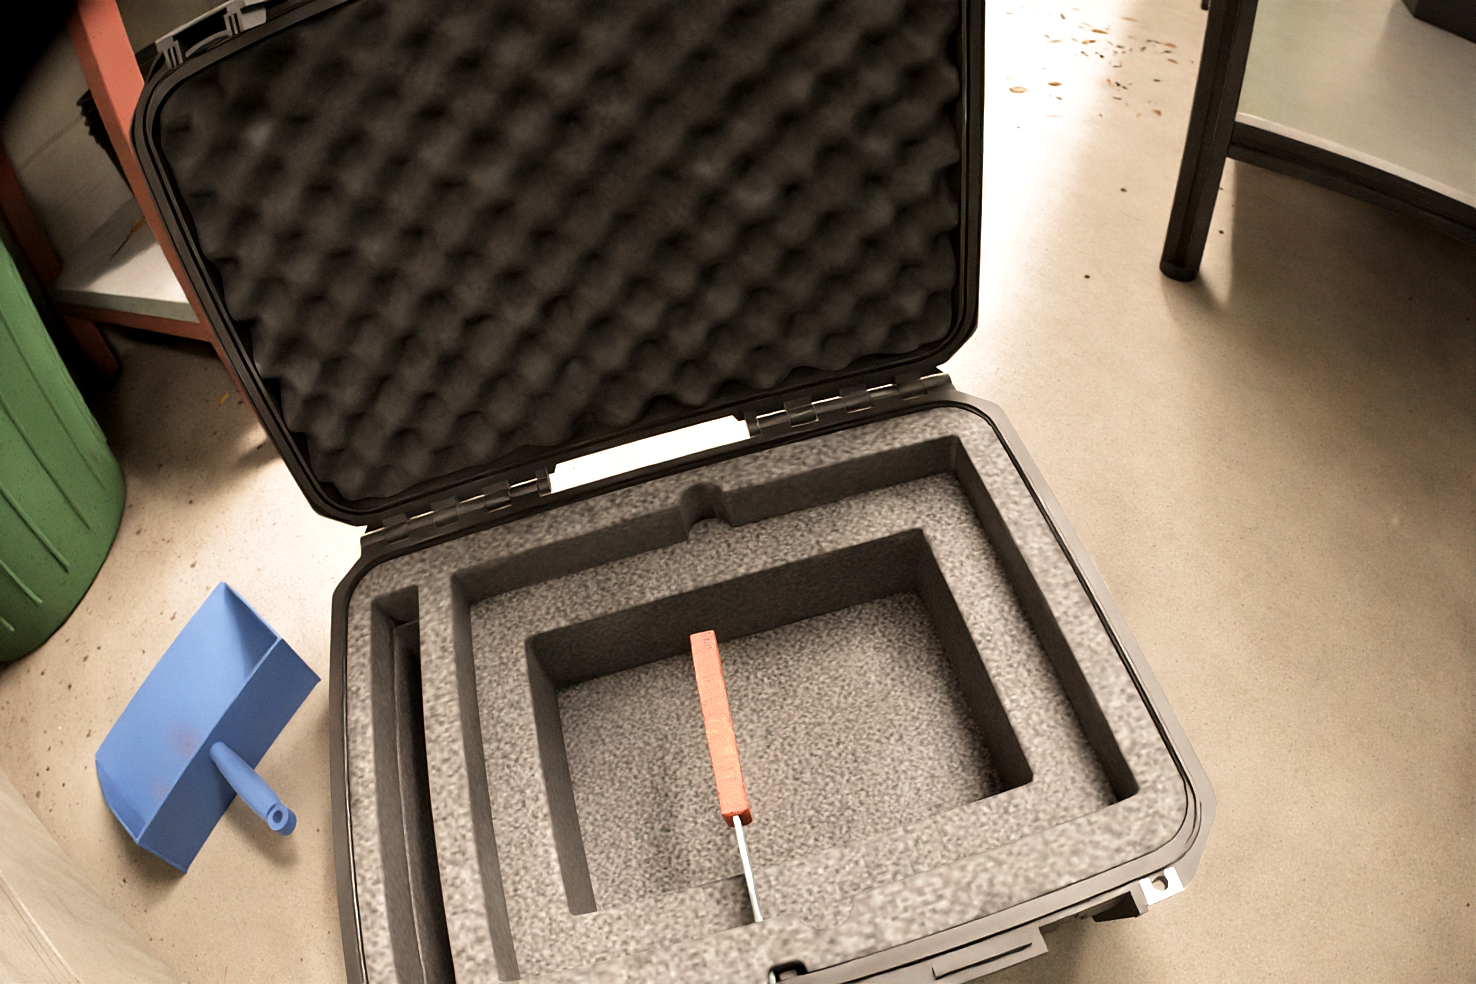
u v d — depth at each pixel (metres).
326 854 0.584
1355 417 0.822
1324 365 0.867
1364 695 0.644
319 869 0.576
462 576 0.575
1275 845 0.580
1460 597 0.694
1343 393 0.842
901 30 0.447
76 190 0.791
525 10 0.374
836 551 0.622
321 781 0.619
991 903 0.441
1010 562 0.590
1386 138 0.747
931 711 0.633
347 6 0.324
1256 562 0.720
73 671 0.676
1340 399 0.837
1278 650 0.671
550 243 0.497
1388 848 0.570
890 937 0.432
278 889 0.564
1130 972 0.536
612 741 0.624
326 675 0.675
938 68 0.473
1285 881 0.564
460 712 0.510
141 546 0.770
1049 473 0.778
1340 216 1.058
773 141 0.482
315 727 0.646
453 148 0.414
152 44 0.665
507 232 0.473
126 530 0.786
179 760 0.620
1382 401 0.837
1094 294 0.927
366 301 0.461
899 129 0.500
